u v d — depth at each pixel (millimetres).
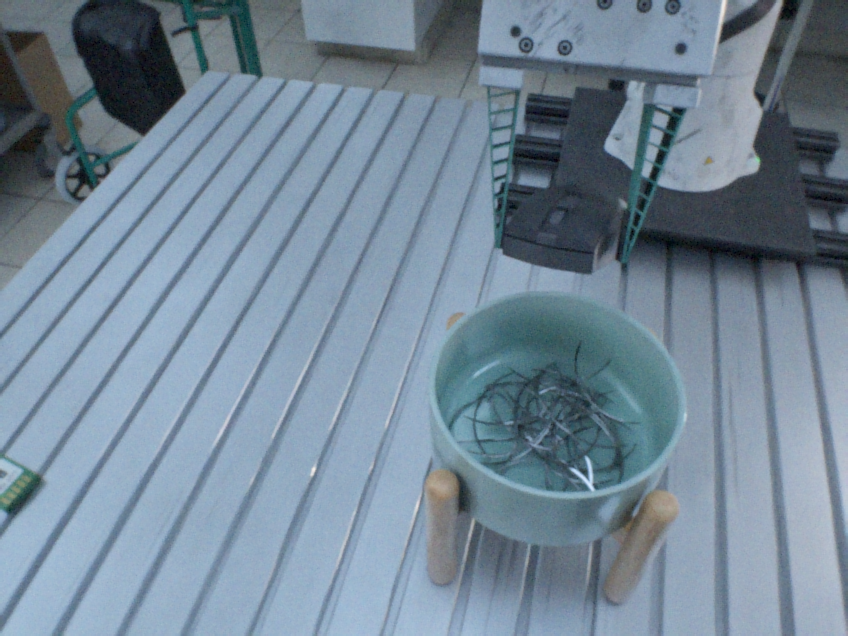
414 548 568
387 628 524
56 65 2322
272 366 686
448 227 825
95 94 1918
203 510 581
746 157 809
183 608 525
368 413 646
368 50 2761
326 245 826
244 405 669
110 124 2505
